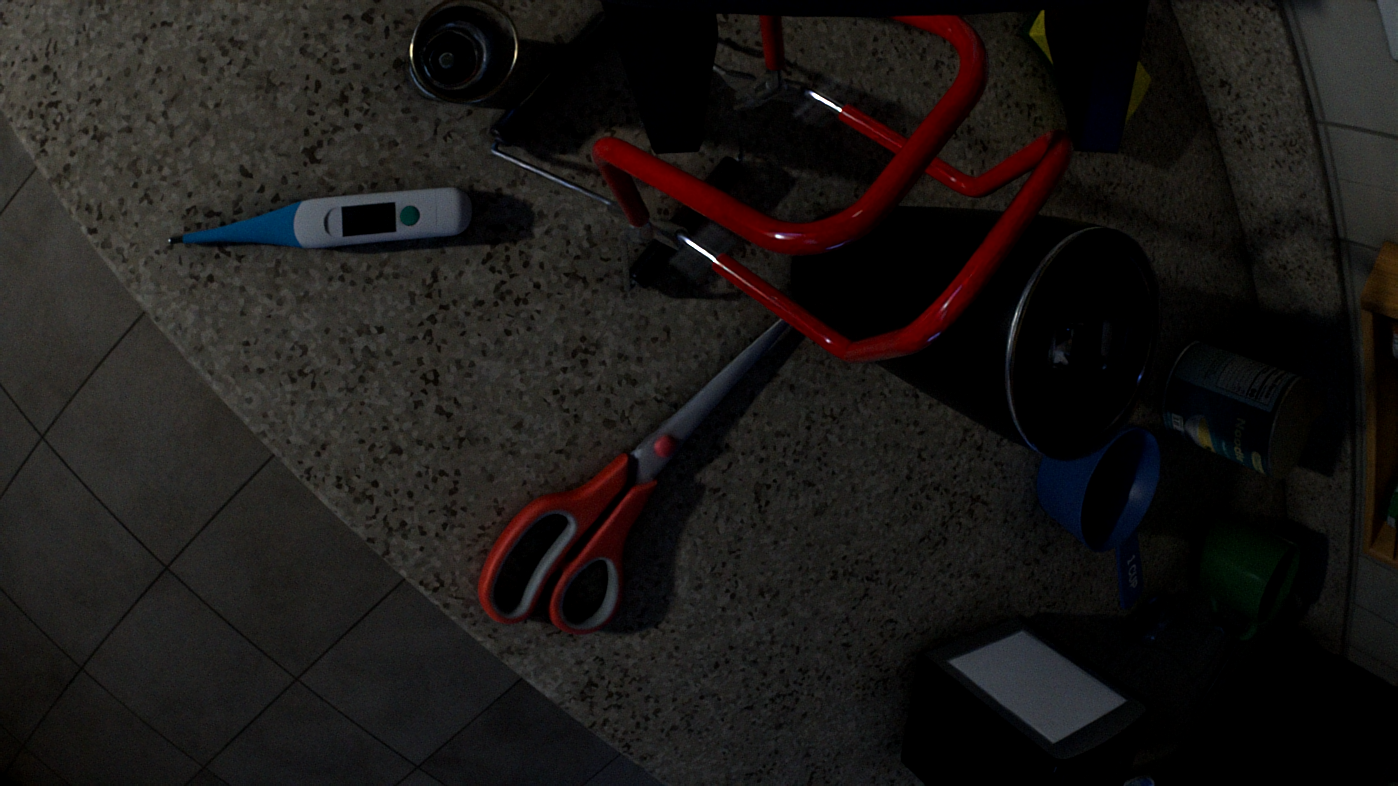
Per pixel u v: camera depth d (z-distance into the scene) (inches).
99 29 10.22
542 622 16.71
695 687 18.82
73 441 41.12
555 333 15.25
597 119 14.48
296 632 50.59
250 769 51.24
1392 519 21.83
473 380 14.84
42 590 41.65
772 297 10.46
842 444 18.63
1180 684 30.46
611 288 15.46
